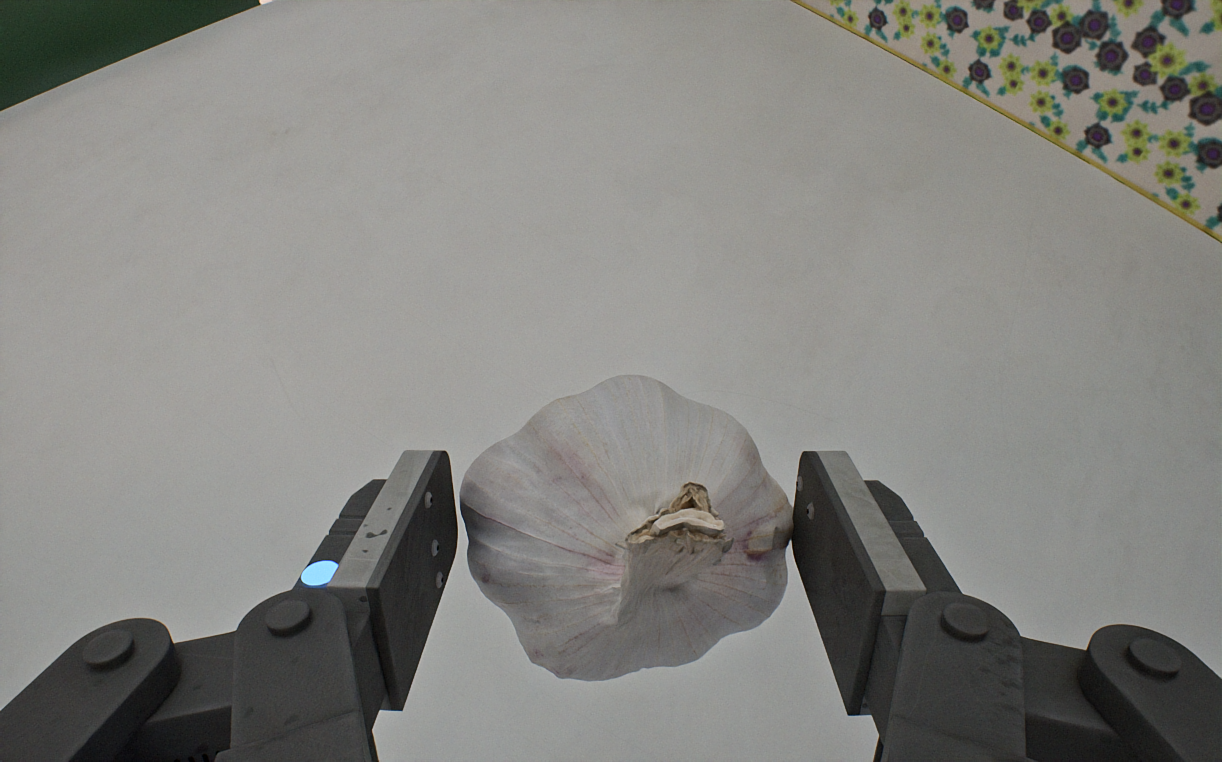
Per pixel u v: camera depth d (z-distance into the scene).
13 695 0.279
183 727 0.070
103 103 0.543
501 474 0.115
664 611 0.101
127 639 0.071
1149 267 0.401
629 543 0.081
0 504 0.333
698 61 0.540
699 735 0.267
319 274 0.419
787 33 0.562
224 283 0.418
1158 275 0.397
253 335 0.393
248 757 0.055
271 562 0.313
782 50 0.547
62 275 0.428
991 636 0.073
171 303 0.410
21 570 0.313
